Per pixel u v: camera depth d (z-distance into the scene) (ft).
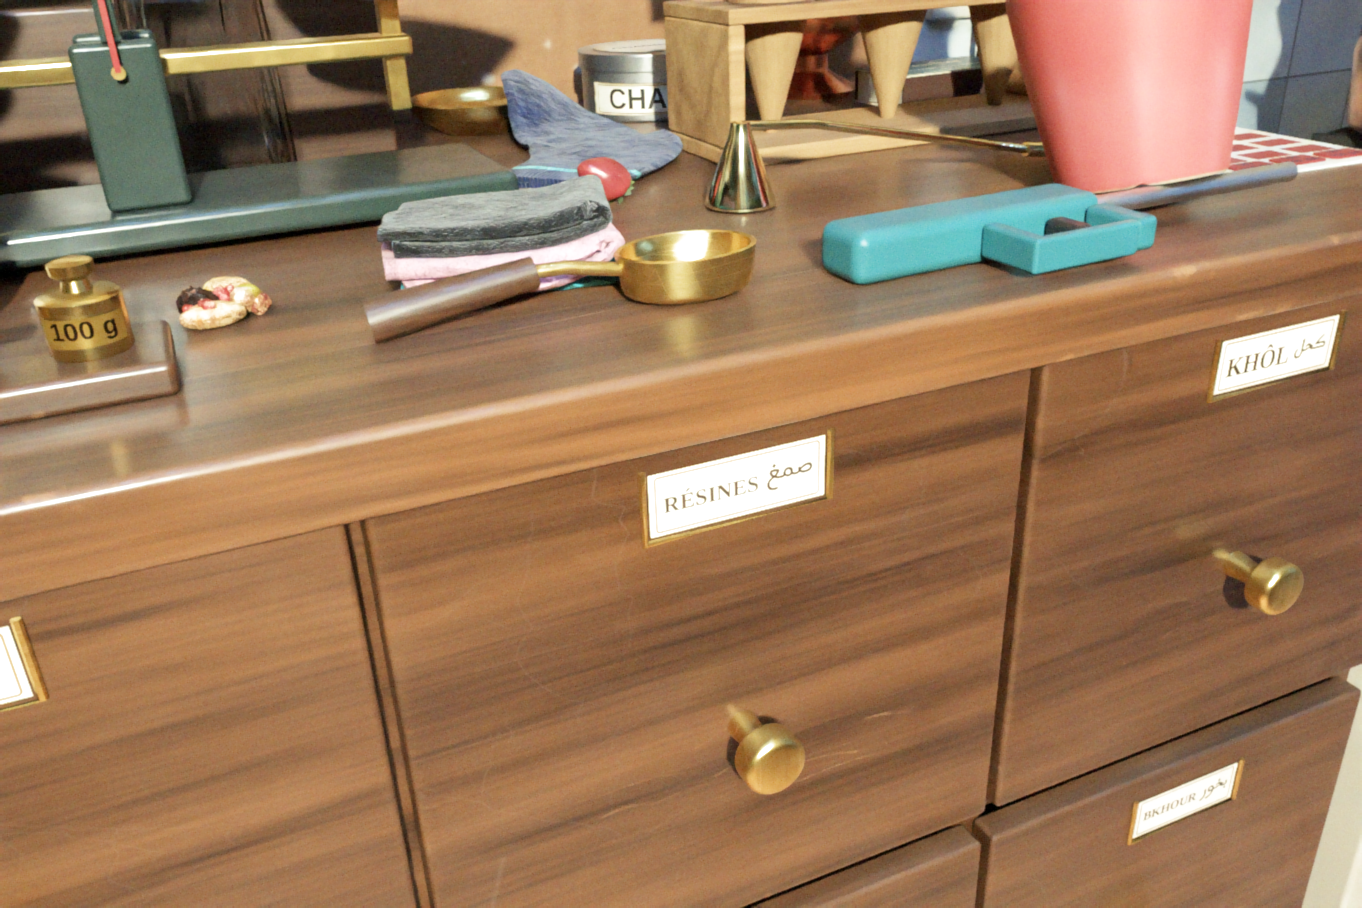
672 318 1.373
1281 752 2.224
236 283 1.473
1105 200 1.630
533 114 2.486
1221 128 1.664
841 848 1.783
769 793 1.515
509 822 1.483
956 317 1.354
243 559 1.194
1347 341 1.813
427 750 1.385
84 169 2.193
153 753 1.237
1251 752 2.177
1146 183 1.678
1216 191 1.721
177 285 1.582
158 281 1.604
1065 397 1.601
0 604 1.109
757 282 1.492
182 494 1.052
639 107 2.634
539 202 1.555
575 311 1.412
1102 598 1.809
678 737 1.548
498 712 1.407
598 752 1.499
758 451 1.414
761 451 1.416
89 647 1.163
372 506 1.135
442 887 1.479
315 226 1.757
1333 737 2.285
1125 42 1.604
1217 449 1.784
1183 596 1.896
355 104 2.349
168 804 1.269
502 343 1.316
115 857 1.267
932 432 1.524
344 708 1.314
